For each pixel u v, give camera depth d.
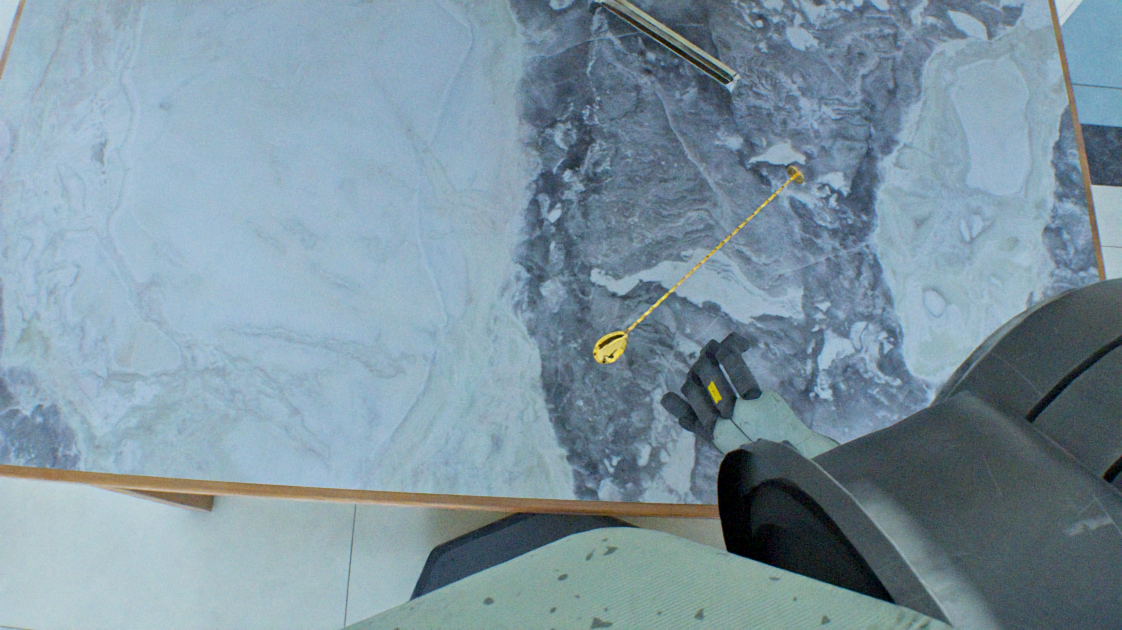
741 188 0.960
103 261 0.924
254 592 1.530
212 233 0.936
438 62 1.005
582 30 1.021
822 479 0.142
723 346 0.718
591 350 0.901
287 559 1.549
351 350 0.898
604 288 0.922
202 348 0.896
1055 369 0.171
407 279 0.922
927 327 0.914
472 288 0.920
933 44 1.024
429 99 0.989
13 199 0.946
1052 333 0.178
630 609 0.117
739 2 1.037
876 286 0.927
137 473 0.855
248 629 1.510
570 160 0.968
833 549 0.149
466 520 1.577
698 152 0.973
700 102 0.993
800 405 0.886
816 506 0.150
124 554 1.545
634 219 0.947
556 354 0.899
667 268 0.930
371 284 0.920
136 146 0.968
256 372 0.889
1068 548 0.128
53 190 0.950
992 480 0.141
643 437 0.874
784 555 0.184
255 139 0.971
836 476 0.157
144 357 0.892
